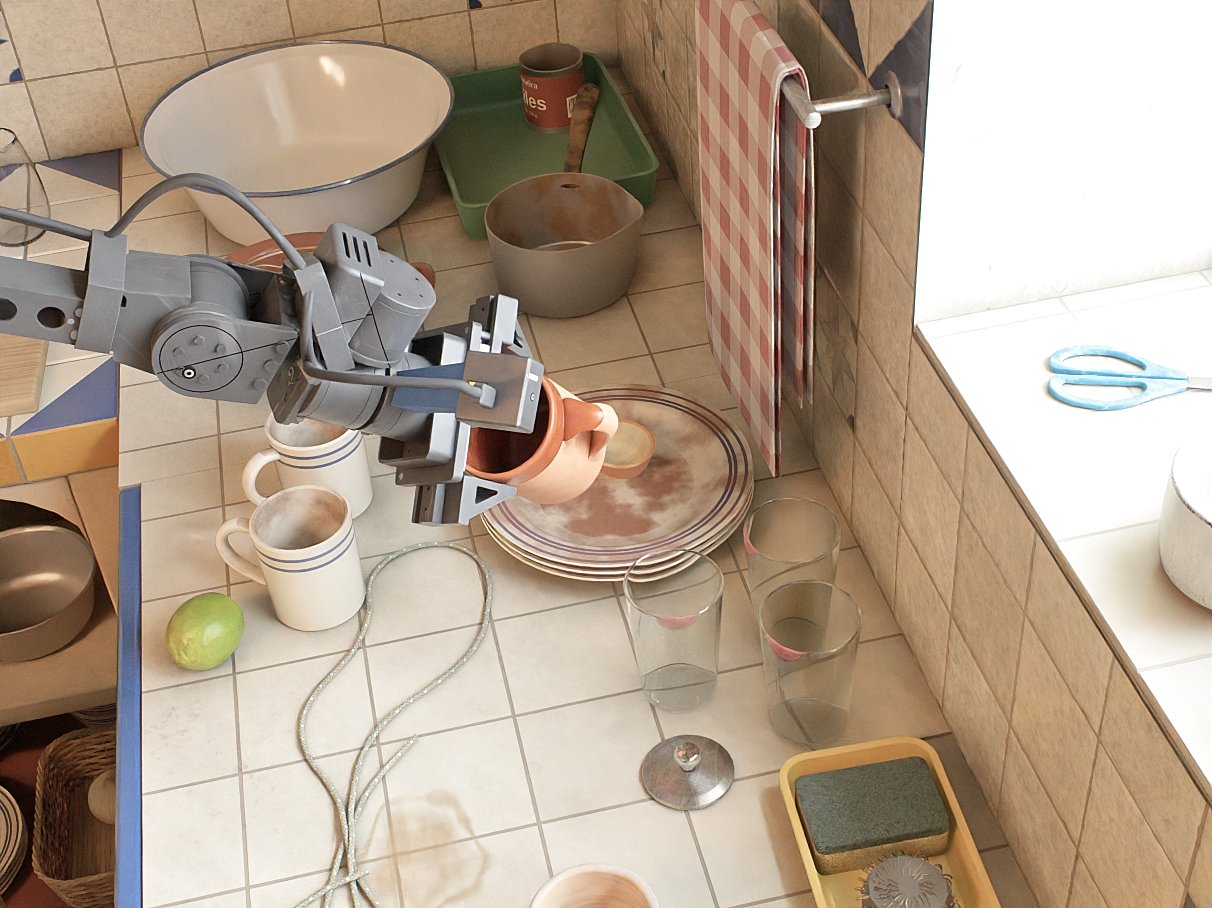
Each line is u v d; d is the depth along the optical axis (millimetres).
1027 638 1040
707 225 1376
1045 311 1146
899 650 1302
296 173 1931
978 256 1122
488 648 1334
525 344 1130
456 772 1239
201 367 987
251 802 1230
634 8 1912
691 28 1642
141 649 1364
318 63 1945
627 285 1698
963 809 1182
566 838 1186
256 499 1416
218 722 1293
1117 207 1122
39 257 1835
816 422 1455
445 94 1836
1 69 1920
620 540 1383
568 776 1229
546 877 1162
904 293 1150
